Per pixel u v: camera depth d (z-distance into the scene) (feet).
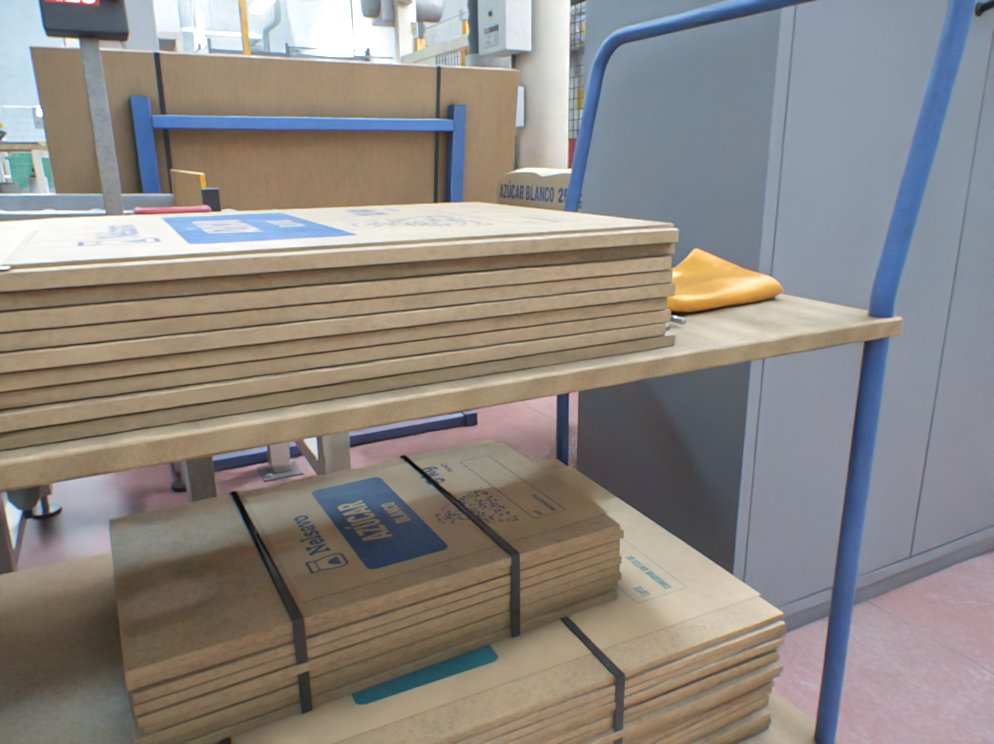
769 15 3.148
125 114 5.677
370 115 6.522
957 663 3.938
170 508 2.836
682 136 3.714
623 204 4.212
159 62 5.644
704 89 3.538
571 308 1.815
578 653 2.476
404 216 2.249
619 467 4.607
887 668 3.904
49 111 5.451
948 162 3.826
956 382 4.337
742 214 3.432
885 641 4.119
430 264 1.624
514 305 1.728
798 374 3.685
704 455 3.891
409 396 1.608
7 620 2.687
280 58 6.022
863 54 3.368
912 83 3.561
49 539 5.313
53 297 1.309
